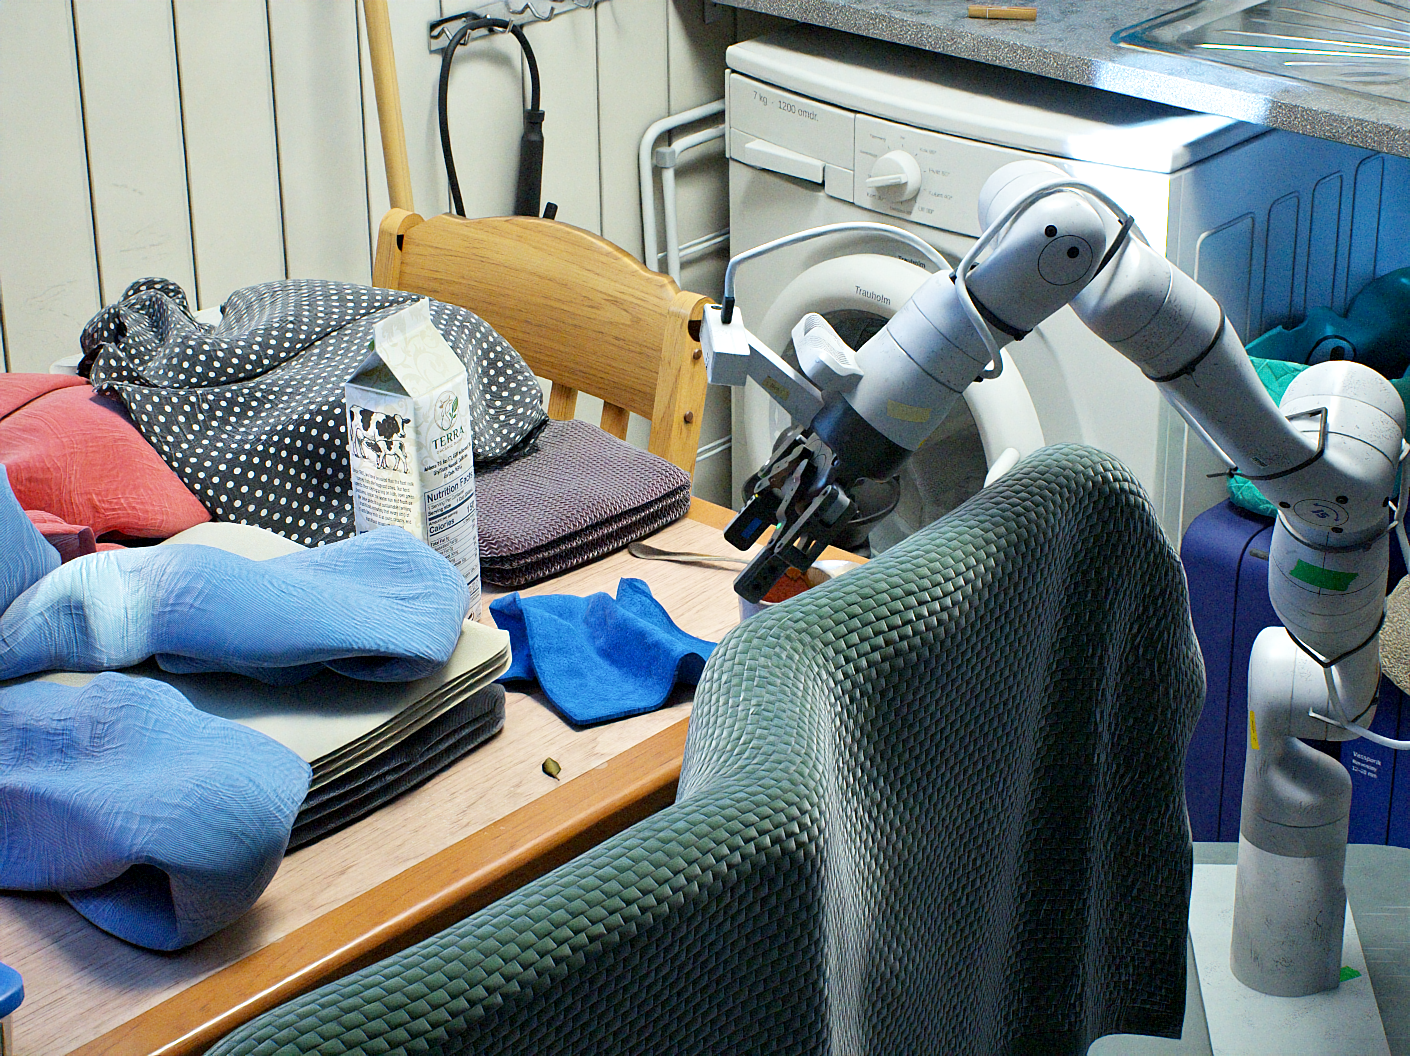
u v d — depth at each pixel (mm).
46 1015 1919
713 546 2536
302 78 3088
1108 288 2055
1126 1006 2378
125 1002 1932
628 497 2527
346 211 3185
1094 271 2015
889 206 3291
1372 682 2496
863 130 3283
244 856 1951
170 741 2031
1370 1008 2633
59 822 2008
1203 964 2699
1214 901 2794
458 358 2573
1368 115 2918
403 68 3190
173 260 3026
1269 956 2639
